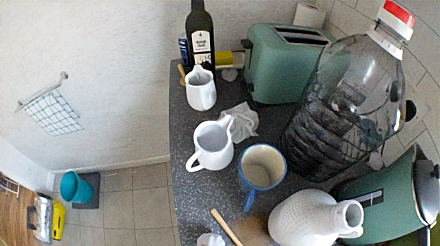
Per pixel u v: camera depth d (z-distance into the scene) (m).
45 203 0.680
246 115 0.387
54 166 0.992
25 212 0.709
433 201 0.061
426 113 0.159
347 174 0.321
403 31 0.073
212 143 0.364
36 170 0.844
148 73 0.607
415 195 0.085
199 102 0.383
